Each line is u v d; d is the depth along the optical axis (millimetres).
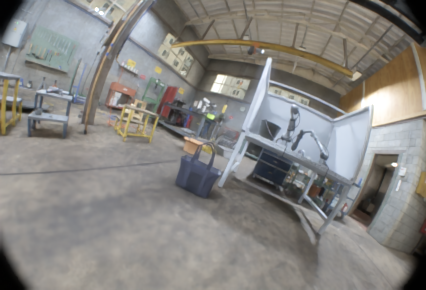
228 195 1205
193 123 7237
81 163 546
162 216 593
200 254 438
